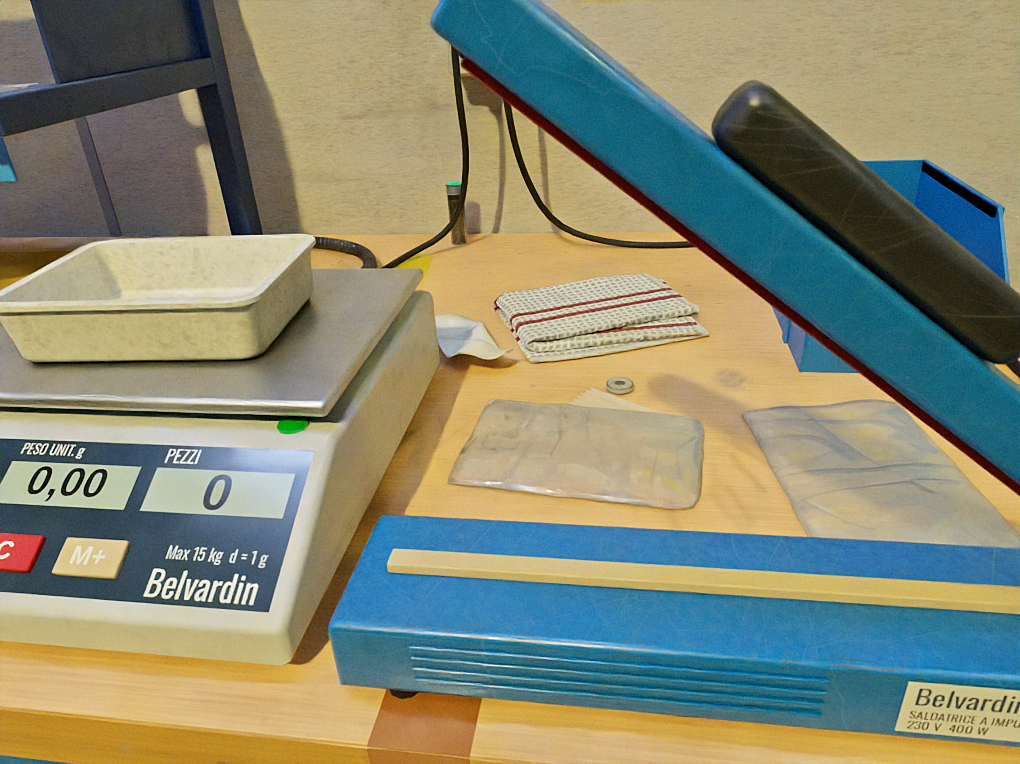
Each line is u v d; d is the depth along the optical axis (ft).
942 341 0.857
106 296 1.845
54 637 1.260
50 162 3.575
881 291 0.841
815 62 2.885
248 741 1.151
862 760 1.049
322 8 3.061
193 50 2.932
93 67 2.388
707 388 2.013
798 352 2.077
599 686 1.075
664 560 1.193
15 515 1.345
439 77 3.121
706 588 1.117
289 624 1.189
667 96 3.023
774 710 1.048
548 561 1.177
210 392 1.411
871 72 2.873
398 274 1.944
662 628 1.069
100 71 2.420
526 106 0.830
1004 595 1.062
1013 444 0.904
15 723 1.226
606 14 2.915
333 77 3.186
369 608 1.135
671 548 1.217
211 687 1.223
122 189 3.585
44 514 1.338
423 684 1.140
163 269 1.847
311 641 1.298
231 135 3.147
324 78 3.194
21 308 1.466
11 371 1.544
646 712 1.098
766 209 0.816
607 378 2.095
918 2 2.742
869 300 0.846
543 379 2.111
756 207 0.816
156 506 1.318
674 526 1.516
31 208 3.710
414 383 1.863
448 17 0.772
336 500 1.369
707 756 1.067
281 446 1.363
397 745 1.109
